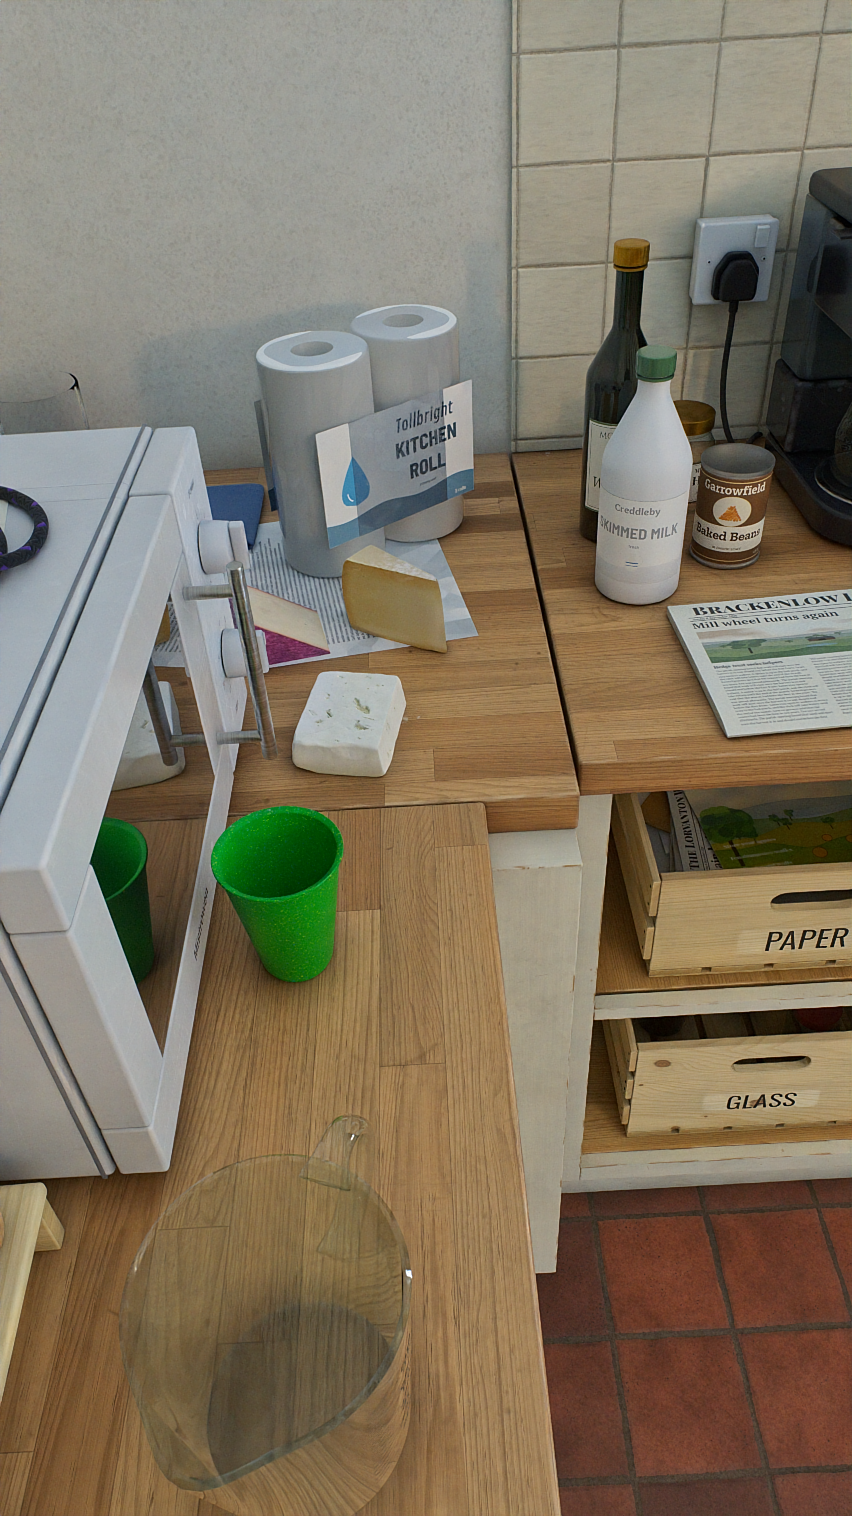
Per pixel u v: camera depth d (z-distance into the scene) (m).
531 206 1.163
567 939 0.906
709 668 0.956
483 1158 0.616
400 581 0.981
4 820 0.462
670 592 1.060
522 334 1.252
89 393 1.290
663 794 1.336
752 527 1.076
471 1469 0.497
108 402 1.298
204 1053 0.680
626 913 1.273
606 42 1.067
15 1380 0.536
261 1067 0.670
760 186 1.157
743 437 1.344
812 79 1.094
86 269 1.198
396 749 0.906
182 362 1.269
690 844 1.255
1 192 1.145
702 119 1.114
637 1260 1.458
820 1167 1.511
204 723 0.764
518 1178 0.605
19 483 0.721
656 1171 1.404
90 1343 0.548
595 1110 1.454
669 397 0.954
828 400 1.172
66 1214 0.602
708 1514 1.232
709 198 1.163
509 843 0.868
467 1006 0.698
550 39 1.064
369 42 1.068
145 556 0.638
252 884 0.715
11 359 1.261
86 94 1.089
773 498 1.220
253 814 0.698
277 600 1.051
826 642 0.978
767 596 1.061
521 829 0.875
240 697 0.913
